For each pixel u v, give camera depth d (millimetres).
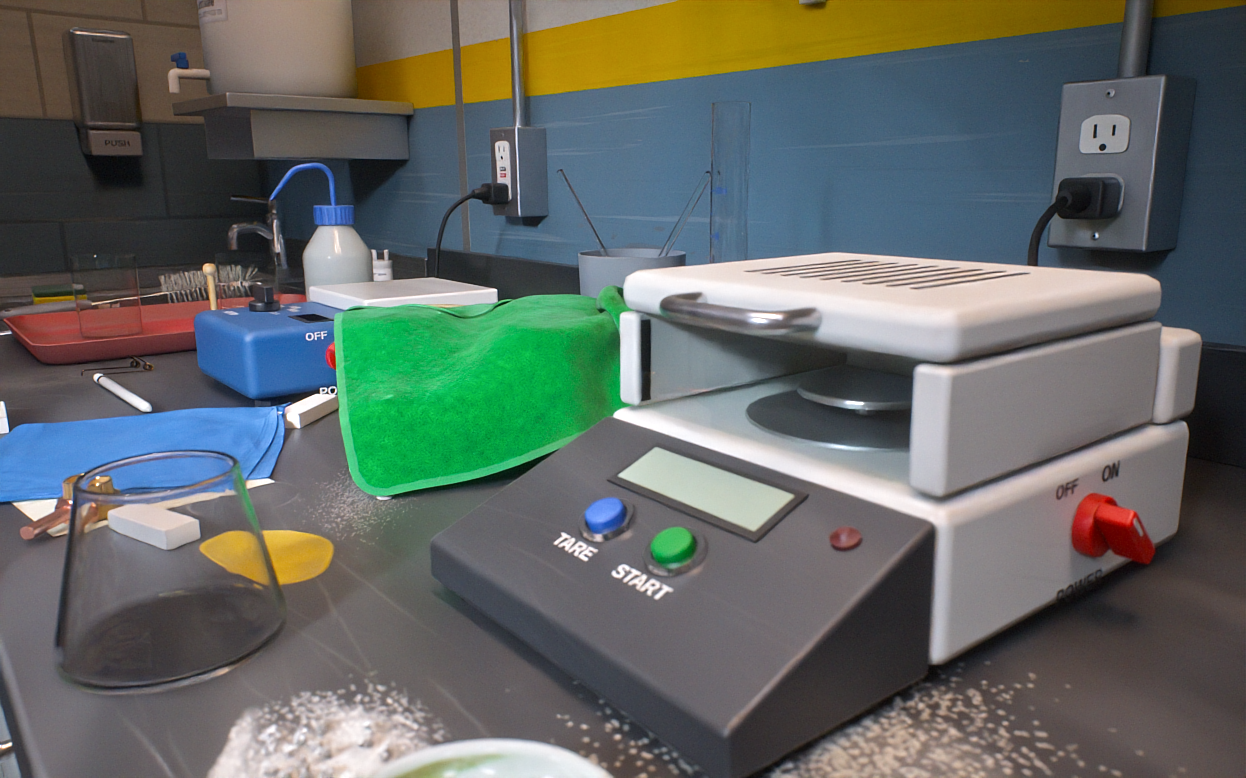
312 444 708
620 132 1138
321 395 808
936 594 362
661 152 1084
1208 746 338
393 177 1640
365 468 580
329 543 519
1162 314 687
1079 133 668
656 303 473
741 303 426
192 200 2094
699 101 1025
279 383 814
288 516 561
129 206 2020
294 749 330
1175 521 491
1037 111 738
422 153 1544
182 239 2094
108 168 1985
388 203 1670
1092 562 437
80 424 750
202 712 360
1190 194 663
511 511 450
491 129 1277
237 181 2146
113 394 872
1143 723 351
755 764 306
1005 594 390
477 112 1391
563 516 432
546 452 611
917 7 806
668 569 370
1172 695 369
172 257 2087
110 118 1890
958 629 371
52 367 993
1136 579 471
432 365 639
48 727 353
